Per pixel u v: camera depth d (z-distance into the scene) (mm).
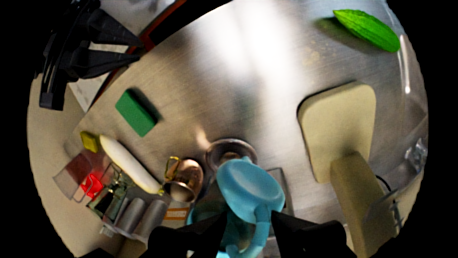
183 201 345
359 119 236
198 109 314
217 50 251
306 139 276
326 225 52
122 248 589
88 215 524
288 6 196
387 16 132
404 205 205
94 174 553
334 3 172
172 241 55
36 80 306
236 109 304
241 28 228
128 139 388
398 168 314
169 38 247
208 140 351
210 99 300
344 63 226
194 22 229
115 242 590
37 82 321
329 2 174
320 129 259
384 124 266
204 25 231
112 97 324
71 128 600
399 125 255
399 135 268
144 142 383
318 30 207
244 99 292
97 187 564
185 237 57
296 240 59
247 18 218
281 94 277
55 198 354
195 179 330
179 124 339
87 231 460
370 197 177
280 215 98
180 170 328
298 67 247
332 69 237
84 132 408
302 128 268
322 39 214
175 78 286
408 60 257
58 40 67
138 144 391
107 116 358
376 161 325
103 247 494
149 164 427
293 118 298
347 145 268
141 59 271
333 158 288
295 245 59
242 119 314
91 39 117
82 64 92
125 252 558
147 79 292
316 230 51
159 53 262
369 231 132
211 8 663
